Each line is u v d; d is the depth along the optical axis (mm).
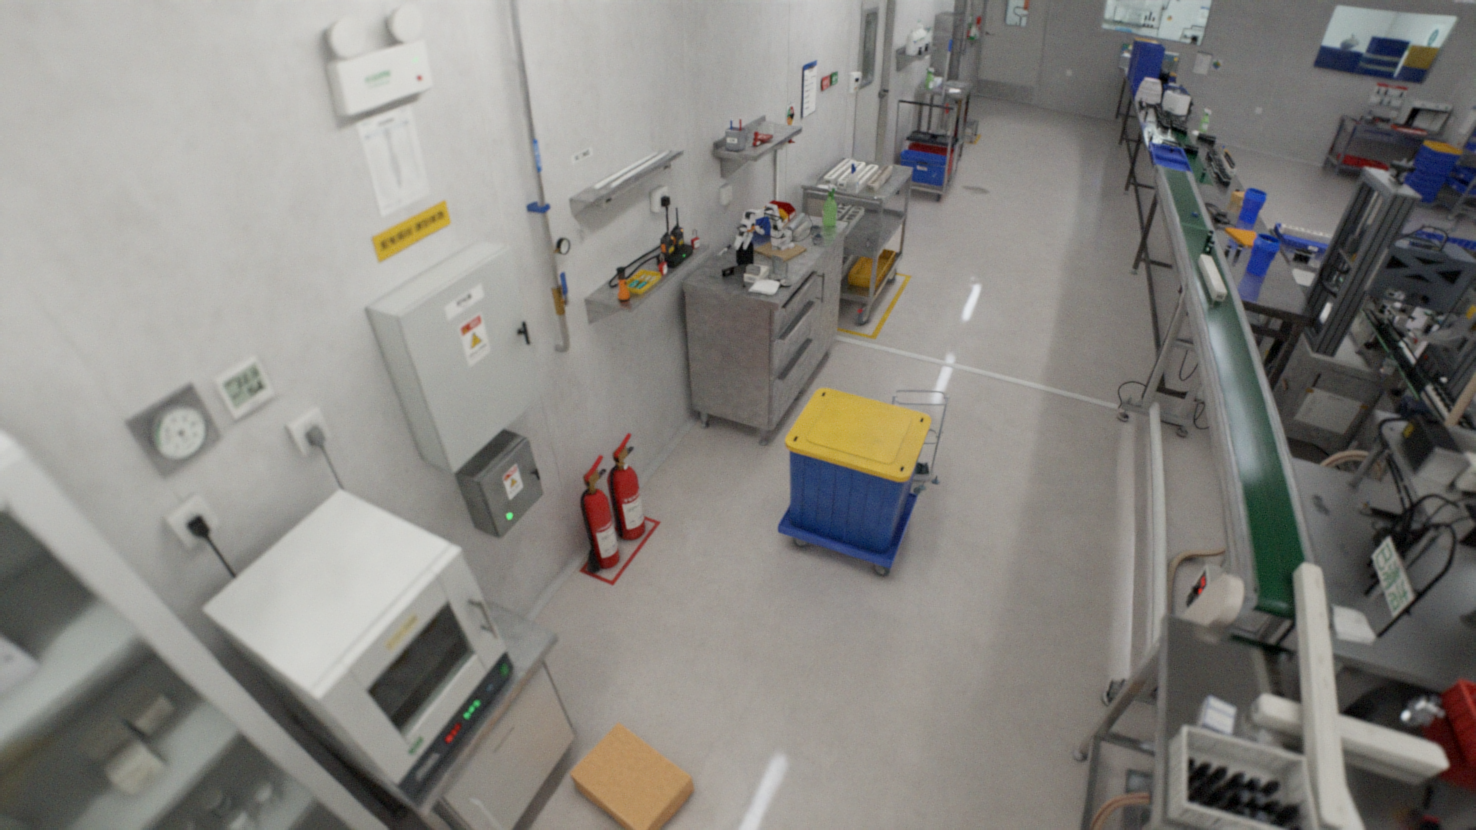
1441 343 2467
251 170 1211
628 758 2067
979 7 9294
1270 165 8235
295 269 1375
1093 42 9010
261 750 1122
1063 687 2370
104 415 1061
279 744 1156
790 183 4071
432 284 1666
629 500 2811
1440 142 7250
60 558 758
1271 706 1396
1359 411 3026
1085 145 8192
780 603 2705
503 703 1635
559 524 2698
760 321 3009
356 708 1189
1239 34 8073
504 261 1834
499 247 1836
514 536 2430
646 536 2982
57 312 956
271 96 1201
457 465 1868
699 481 3261
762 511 3108
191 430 1209
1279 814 1218
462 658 1518
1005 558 2877
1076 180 6985
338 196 1425
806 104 3927
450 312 1696
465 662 1510
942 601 2704
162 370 1146
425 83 1497
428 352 1661
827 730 2269
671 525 3036
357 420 1651
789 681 2425
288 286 1369
